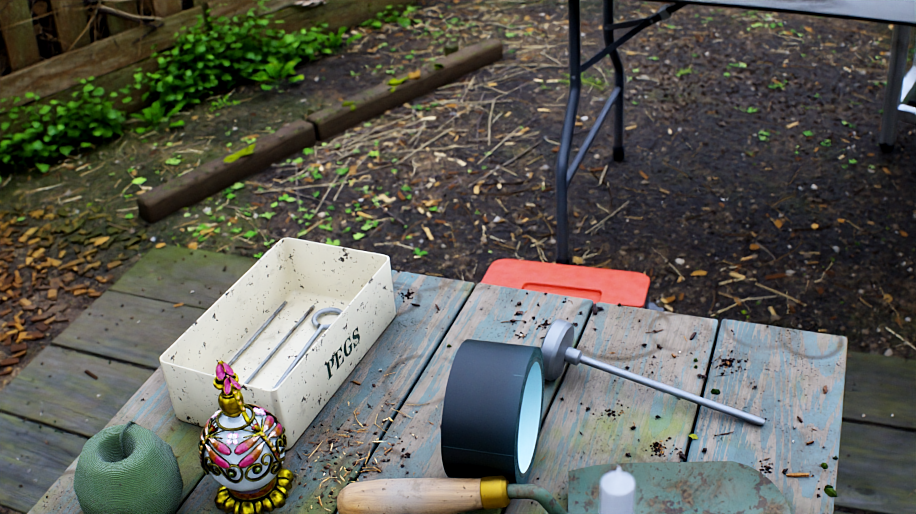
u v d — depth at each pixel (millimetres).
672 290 2249
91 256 2557
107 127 3142
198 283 2408
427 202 2658
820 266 2292
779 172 2690
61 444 1928
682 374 785
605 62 3443
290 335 863
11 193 2902
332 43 3609
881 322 2089
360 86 3392
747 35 3603
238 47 3432
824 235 2403
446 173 2796
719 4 1839
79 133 3071
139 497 639
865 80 3205
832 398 745
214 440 658
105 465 640
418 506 649
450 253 2451
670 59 3433
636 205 2588
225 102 3357
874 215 2466
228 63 3374
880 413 1844
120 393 2059
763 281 2254
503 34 3744
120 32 3222
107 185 2895
